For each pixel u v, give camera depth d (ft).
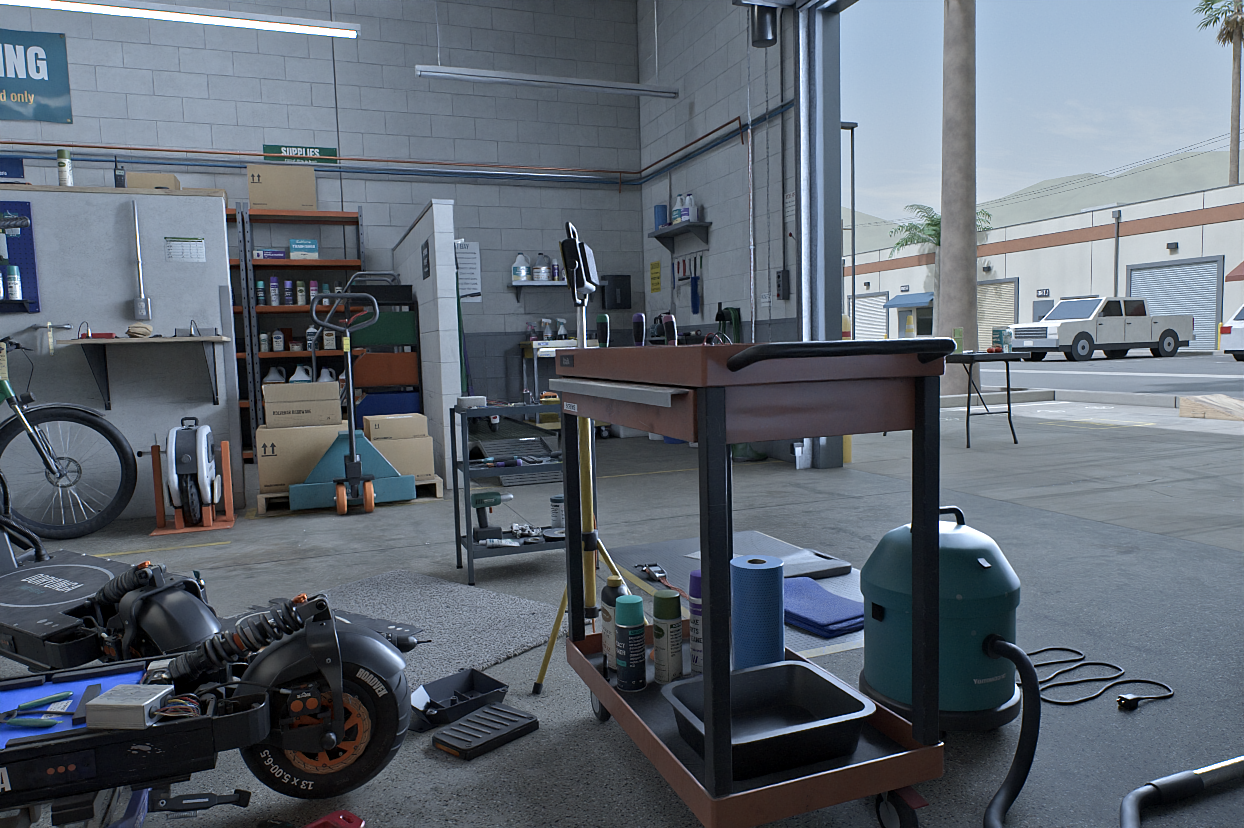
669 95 23.218
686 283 24.693
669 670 6.012
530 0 25.736
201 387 15.553
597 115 26.764
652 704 5.702
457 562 11.113
